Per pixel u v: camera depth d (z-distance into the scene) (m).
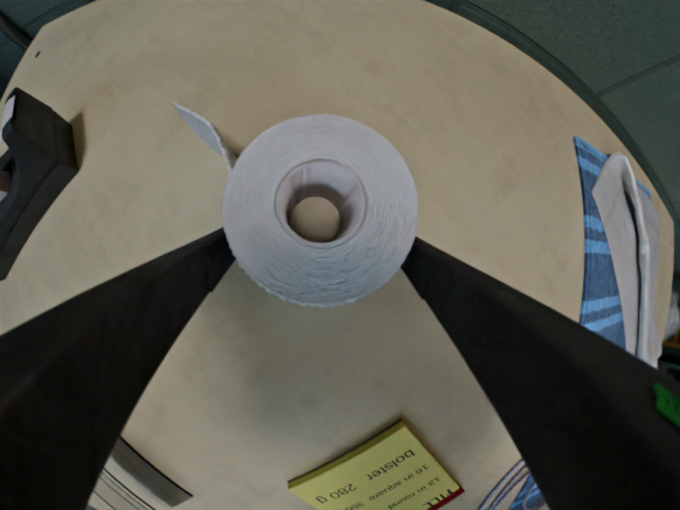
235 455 0.123
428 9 0.132
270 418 0.125
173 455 0.117
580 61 0.124
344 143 0.077
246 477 0.124
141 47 0.105
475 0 0.122
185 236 0.117
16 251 0.090
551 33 0.116
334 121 0.076
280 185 0.075
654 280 0.192
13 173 0.064
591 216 0.153
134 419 0.113
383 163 0.078
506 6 0.114
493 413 0.146
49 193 0.091
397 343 0.133
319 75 0.123
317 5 0.121
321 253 0.077
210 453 0.121
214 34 0.113
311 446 0.129
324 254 0.077
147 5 0.101
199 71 0.114
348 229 0.093
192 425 0.119
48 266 0.102
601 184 0.153
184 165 0.116
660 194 0.212
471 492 0.150
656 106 0.094
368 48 0.126
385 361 0.133
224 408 0.122
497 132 0.140
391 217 0.079
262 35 0.117
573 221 0.153
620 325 0.170
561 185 0.150
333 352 0.129
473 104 0.137
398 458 0.128
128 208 0.112
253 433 0.124
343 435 0.131
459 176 0.136
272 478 0.126
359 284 0.079
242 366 0.123
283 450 0.127
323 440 0.130
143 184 0.113
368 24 0.126
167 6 0.104
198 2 0.108
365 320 0.131
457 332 0.057
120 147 0.109
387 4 0.127
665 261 0.210
